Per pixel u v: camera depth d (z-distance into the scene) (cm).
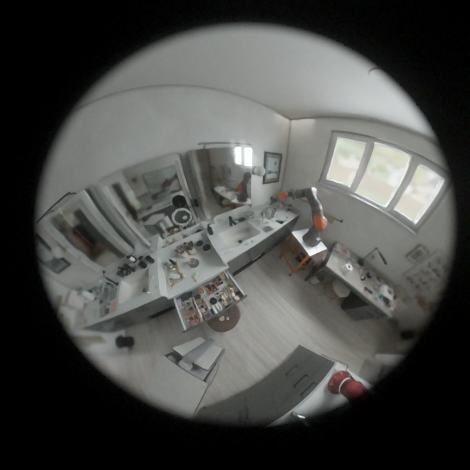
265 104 63.9
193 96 33.4
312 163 110.9
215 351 48.0
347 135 55.5
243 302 124.6
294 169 139.3
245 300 127.1
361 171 64.4
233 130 72.0
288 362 42.8
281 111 75.7
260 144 98.8
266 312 110.7
